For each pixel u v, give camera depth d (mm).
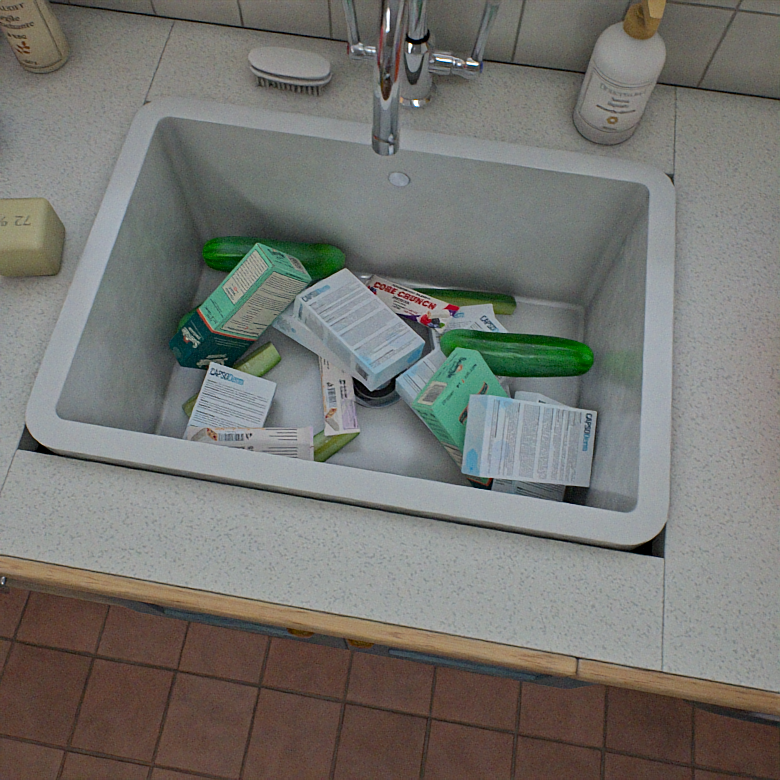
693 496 711
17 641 1516
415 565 685
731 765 1437
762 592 678
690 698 664
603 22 842
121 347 850
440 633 664
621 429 784
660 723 1464
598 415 889
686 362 764
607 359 889
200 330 933
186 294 1030
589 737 1454
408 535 695
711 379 757
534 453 842
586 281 1011
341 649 1512
